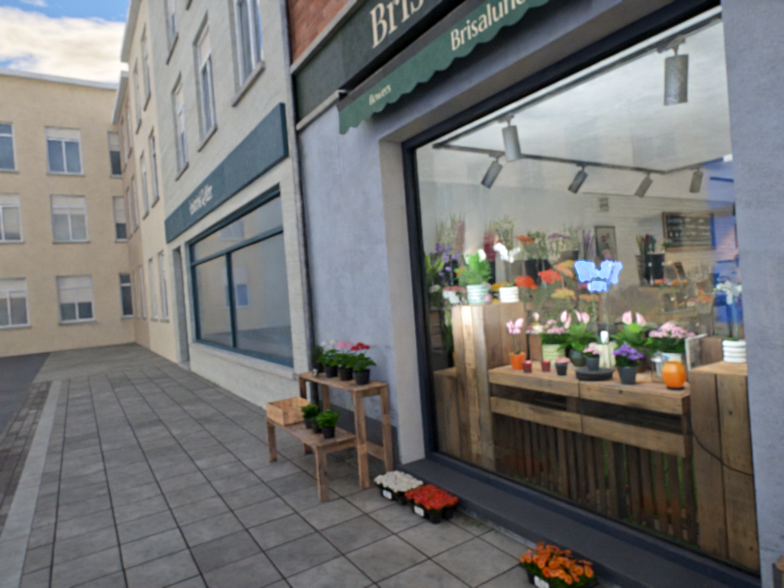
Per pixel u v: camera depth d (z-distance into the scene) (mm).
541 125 3385
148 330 14697
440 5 2450
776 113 1453
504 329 3235
